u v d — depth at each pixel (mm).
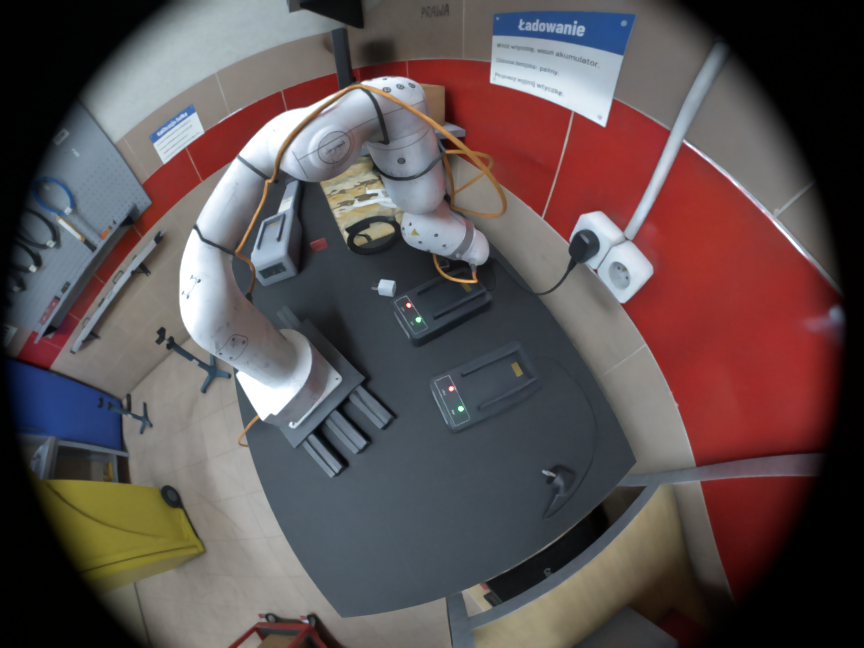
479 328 496
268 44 333
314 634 464
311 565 283
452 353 474
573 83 162
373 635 592
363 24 347
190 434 1169
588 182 277
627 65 75
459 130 450
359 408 402
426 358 471
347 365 429
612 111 149
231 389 1350
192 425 1204
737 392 113
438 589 268
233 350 222
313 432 390
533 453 384
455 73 331
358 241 614
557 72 165
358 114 149
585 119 200
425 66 376
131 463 880
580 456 372
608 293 349
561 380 442
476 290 486
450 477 375
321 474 376
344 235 630
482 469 378
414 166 236
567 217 361
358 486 368
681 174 118
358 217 664
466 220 393
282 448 394
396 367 465
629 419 374
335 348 445
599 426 393
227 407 1291
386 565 296
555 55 138
